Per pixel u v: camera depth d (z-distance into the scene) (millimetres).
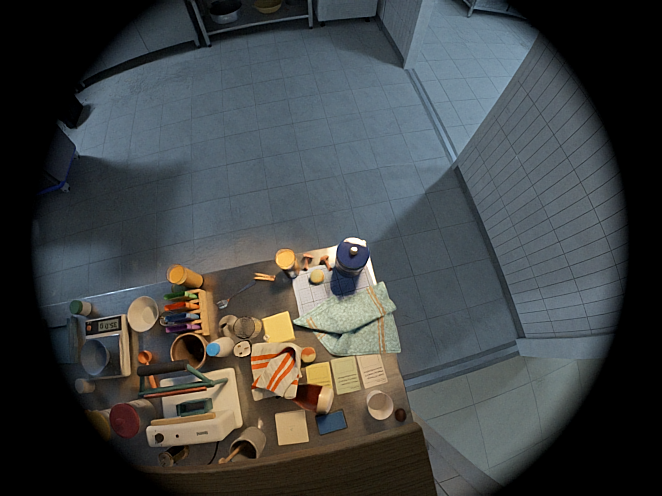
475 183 1842
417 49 2257
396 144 2149
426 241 1878
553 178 1192
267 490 310
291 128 2196
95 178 2049
